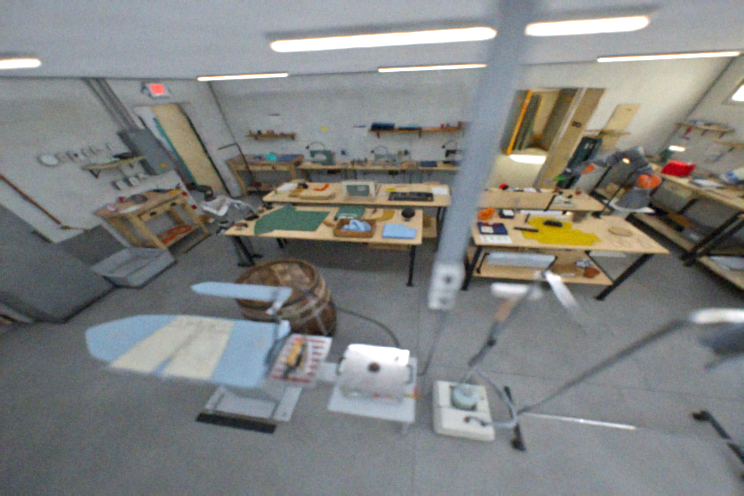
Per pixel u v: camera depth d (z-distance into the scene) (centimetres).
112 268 315.8
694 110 368.1
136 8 58.6
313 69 294.8
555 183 424.5
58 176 264.0
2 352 228.2
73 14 61.1
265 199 312.0
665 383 186.0
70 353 224.9
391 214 278.7
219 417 169.7
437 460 152.7
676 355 204.1
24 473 154.1
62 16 62.3
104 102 292.0
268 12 65.7
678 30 120.4
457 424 150.7
